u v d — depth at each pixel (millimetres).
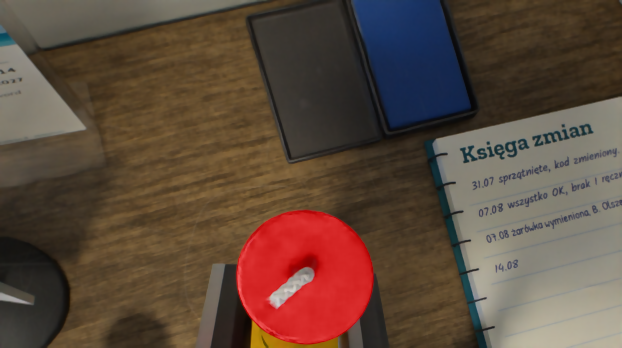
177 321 435
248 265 124
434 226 459
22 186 426
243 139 445
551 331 453
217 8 470
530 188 454
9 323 409
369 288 127
